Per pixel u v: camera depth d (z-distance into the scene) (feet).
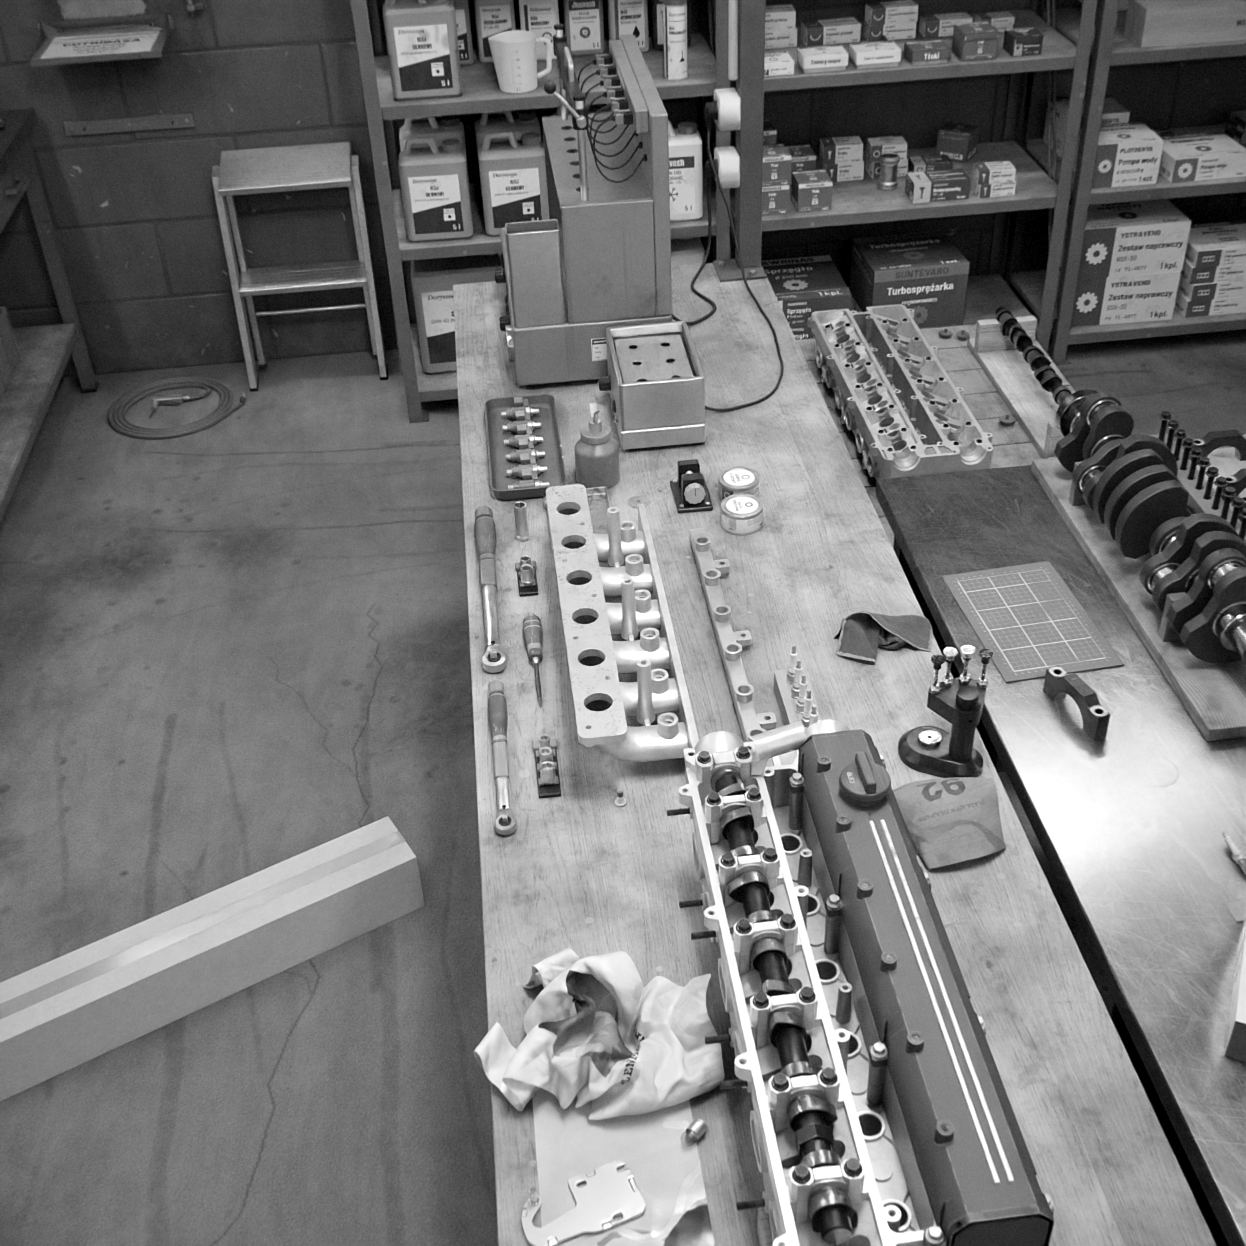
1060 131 15.154
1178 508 7.278
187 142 14.789
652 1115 5.051
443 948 9.460
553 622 7.330
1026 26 14.430
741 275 10.510
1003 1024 5.305
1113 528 7.490
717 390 9.195
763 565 7.658
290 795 10.654
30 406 13.882
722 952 5.033
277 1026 9.016
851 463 8.438
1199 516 6.990
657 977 5.377
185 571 13.000
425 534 13.334
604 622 6.662
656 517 8.060
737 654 6.897
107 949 8.962
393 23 12.857
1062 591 7.534
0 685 11.801
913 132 15.601
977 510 8.181
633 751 6.301
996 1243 3.994
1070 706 6.832
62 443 14.918
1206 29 13.715
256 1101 8.591
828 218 14.251
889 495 8.337
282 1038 8.943
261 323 15.987
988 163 14.445
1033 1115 5.003
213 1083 8.702
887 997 4.543
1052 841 6.152
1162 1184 4.782
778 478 8.337
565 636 6.590
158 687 11.707
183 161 14.892
